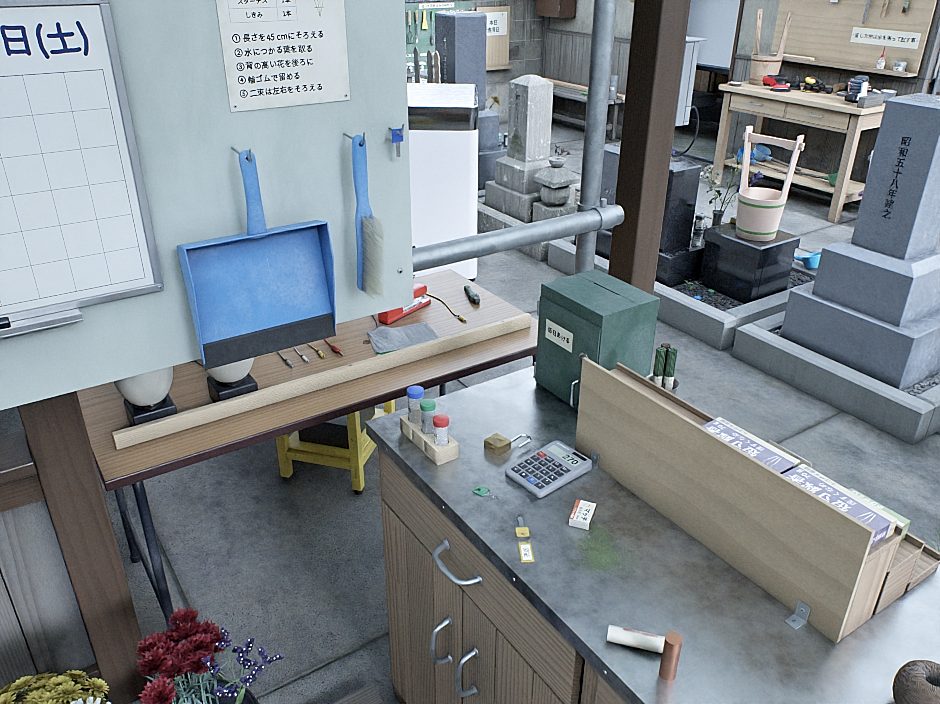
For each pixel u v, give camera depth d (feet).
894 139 9.992
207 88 3.954
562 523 4.504
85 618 5.666
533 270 15.455
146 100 3.818
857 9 18.188
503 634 4.487
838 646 3.728
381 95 4.500
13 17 3.365
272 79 4.112
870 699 3.467
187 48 3.829
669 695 3.478
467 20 17.554
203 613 7.516
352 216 4.706
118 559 5.624
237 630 7.334
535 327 7.773
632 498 4.712
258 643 7.200
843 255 10.774
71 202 3.781
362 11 4.243
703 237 13.419
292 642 7.213
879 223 10.440
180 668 4.646
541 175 16.019
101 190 3.835
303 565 8.104
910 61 17.504
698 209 19.090
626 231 7.446
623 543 4.358
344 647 7.166
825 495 3.740
